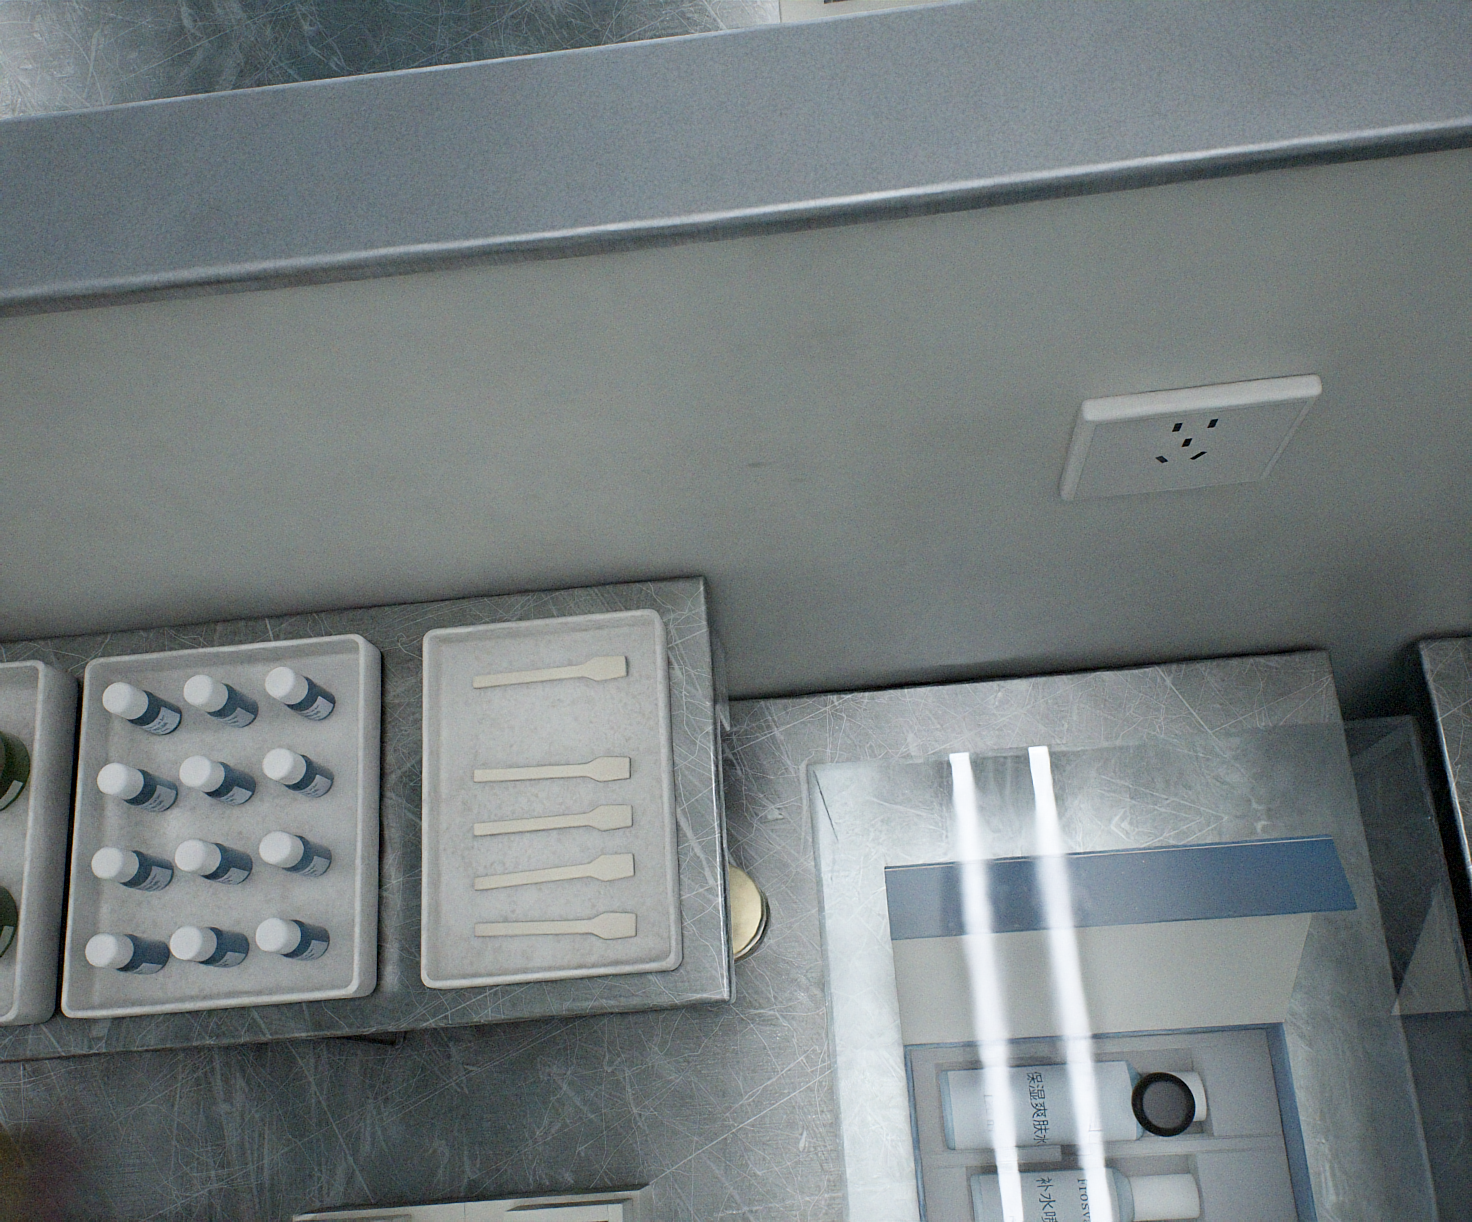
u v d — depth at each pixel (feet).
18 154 1.382
